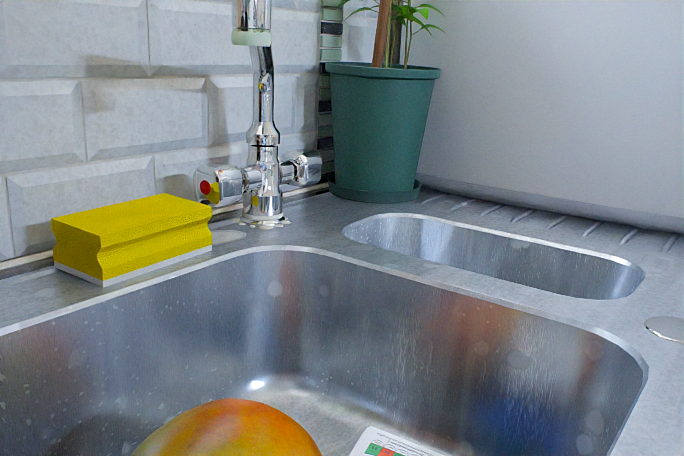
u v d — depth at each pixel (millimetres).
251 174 649
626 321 475
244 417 407
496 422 523
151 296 518
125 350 504
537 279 677
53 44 532
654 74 723
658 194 747
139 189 635
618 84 748
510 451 519
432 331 547
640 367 414
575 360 475
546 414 496
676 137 723
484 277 554
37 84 531
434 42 878
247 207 676
